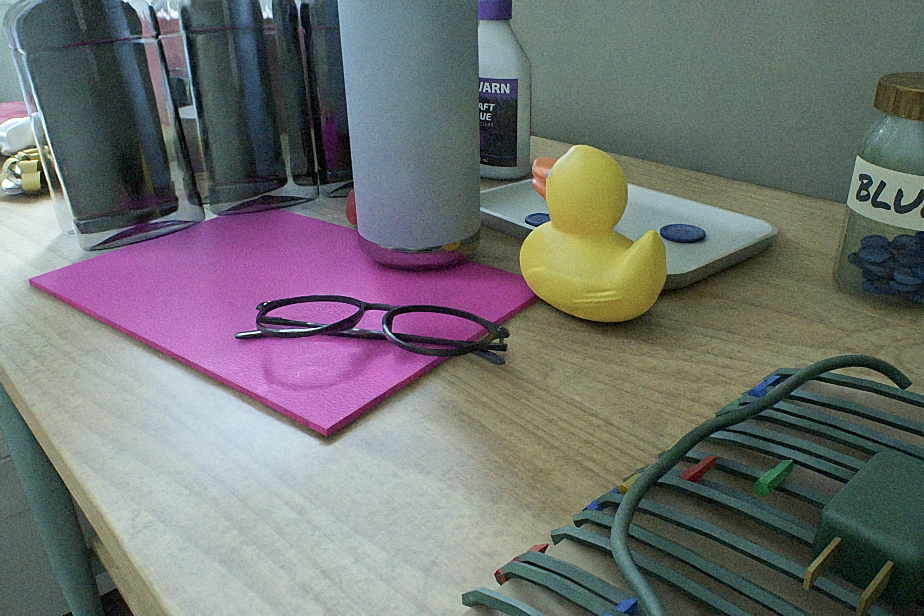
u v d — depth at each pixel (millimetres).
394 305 424
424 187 434
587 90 752
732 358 372
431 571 249
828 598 209
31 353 391
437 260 456
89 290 452
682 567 221
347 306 424
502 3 604
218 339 391
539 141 787
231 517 275
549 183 392
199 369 369
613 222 389
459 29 406
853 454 268
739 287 447
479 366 370
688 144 685
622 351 380
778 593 211
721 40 630
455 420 328
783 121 612
